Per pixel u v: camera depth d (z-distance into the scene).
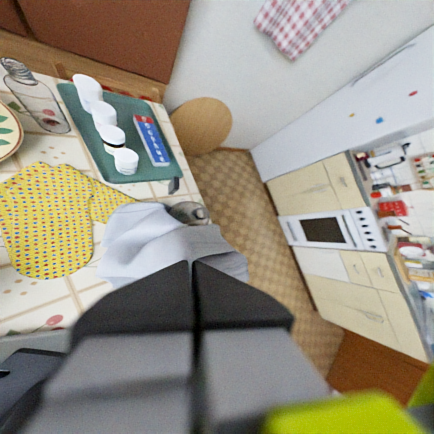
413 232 1.285
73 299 0.216
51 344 0.189
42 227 0.211
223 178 1.450
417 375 1.497
